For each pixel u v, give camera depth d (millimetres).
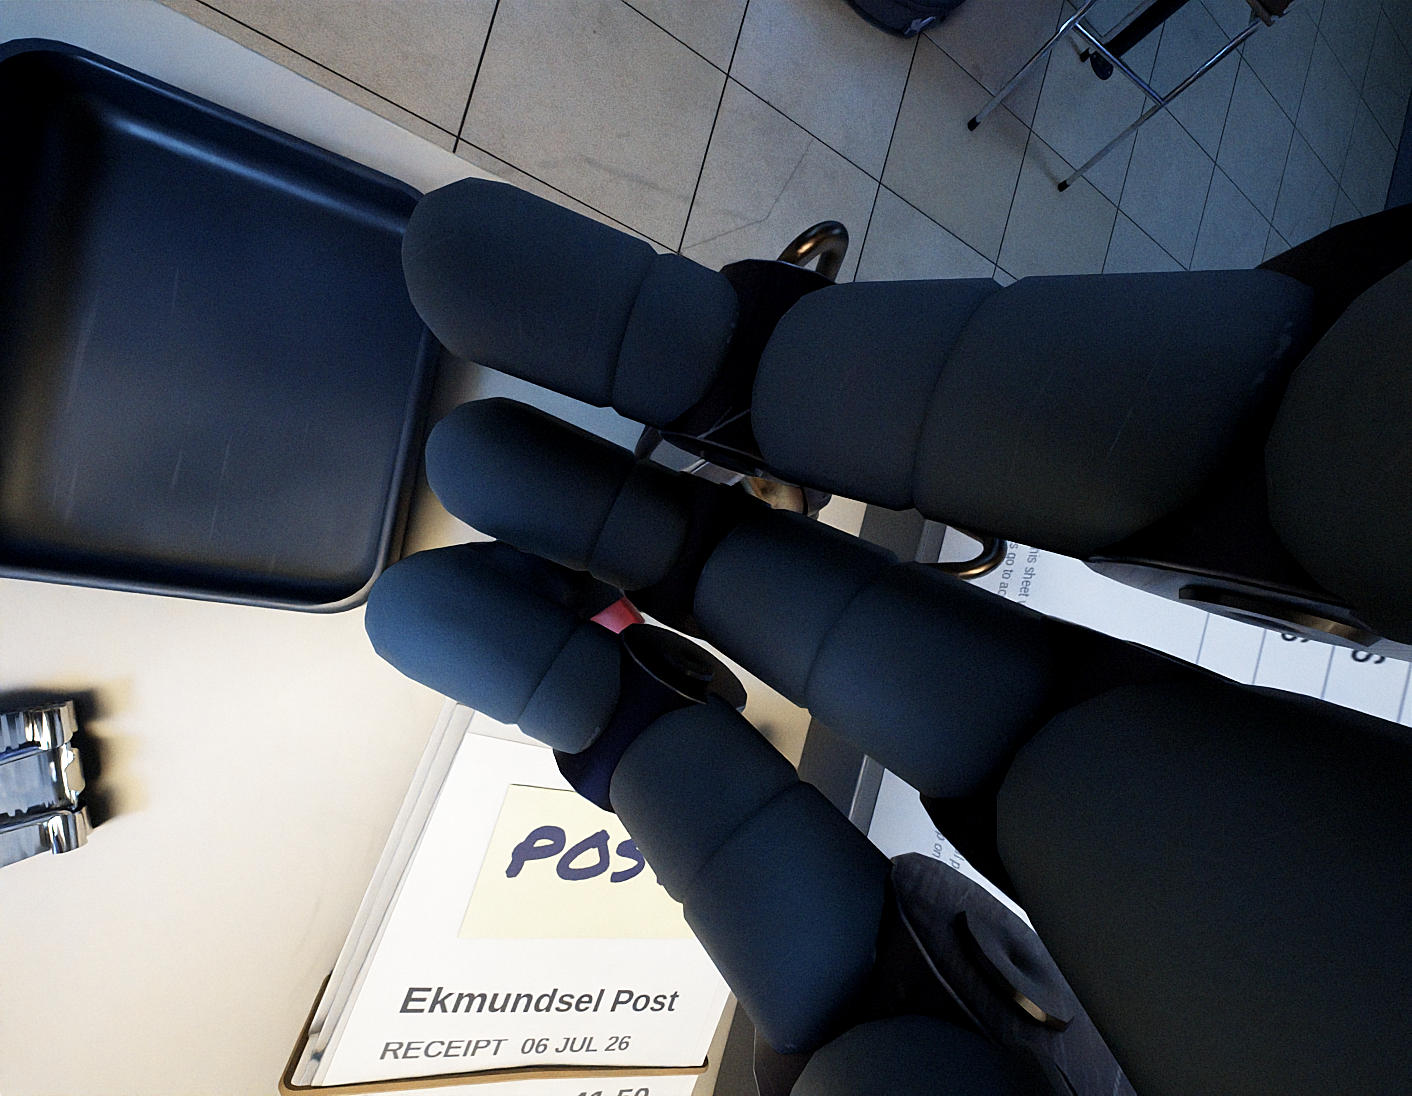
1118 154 1584
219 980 117
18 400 94
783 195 1156
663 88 1036
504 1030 113
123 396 100
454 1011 108
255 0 788
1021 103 1413
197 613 110
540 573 71
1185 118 1700
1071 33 1467
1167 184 1689
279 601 103
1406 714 97
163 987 113
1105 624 138
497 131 927
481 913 108
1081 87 1499
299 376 111
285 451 111
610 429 141
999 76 1375
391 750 126
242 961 118
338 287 112
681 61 1046
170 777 111
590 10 972
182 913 113
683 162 1063
